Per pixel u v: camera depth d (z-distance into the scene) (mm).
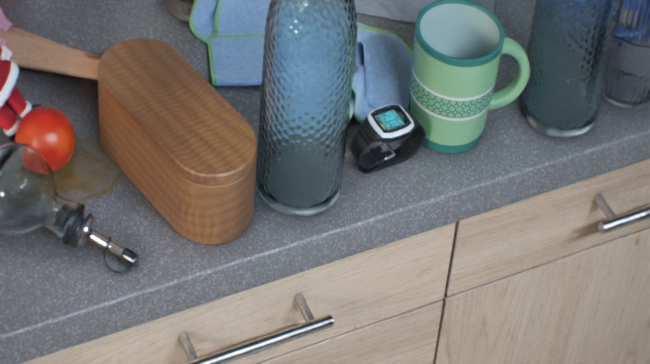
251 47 1592
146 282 1360
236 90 1550
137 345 1451
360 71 1546
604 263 1733
